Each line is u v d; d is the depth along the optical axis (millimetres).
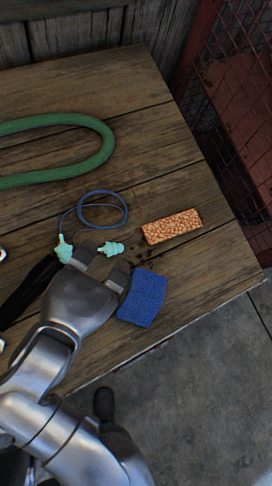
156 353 1619
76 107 816
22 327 695
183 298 820
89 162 782
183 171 881
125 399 1537
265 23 1151
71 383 707
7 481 815
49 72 809
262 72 1179
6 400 417
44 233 741
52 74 811
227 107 1014
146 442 1534
